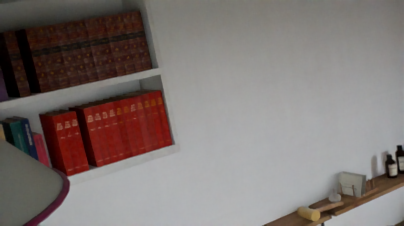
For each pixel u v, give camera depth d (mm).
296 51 2814
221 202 2627
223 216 2637
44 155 2002
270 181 2773
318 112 2914
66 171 2051
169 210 2483
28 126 1967
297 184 2866
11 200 618
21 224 599
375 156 3157
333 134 2979
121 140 2156
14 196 626
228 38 2596
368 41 3076
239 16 2621
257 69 2693
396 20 3182
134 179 2386
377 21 3103
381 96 3155
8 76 2005
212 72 2561
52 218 2211
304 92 2857
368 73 3090
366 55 3074
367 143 3117
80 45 2056
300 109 2849
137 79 2367
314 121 2903
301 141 2865
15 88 1977
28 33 1955
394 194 3257
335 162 2998
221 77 2588
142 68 2188
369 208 3154
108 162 2129
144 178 2410
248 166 2697
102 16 2272
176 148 2274
